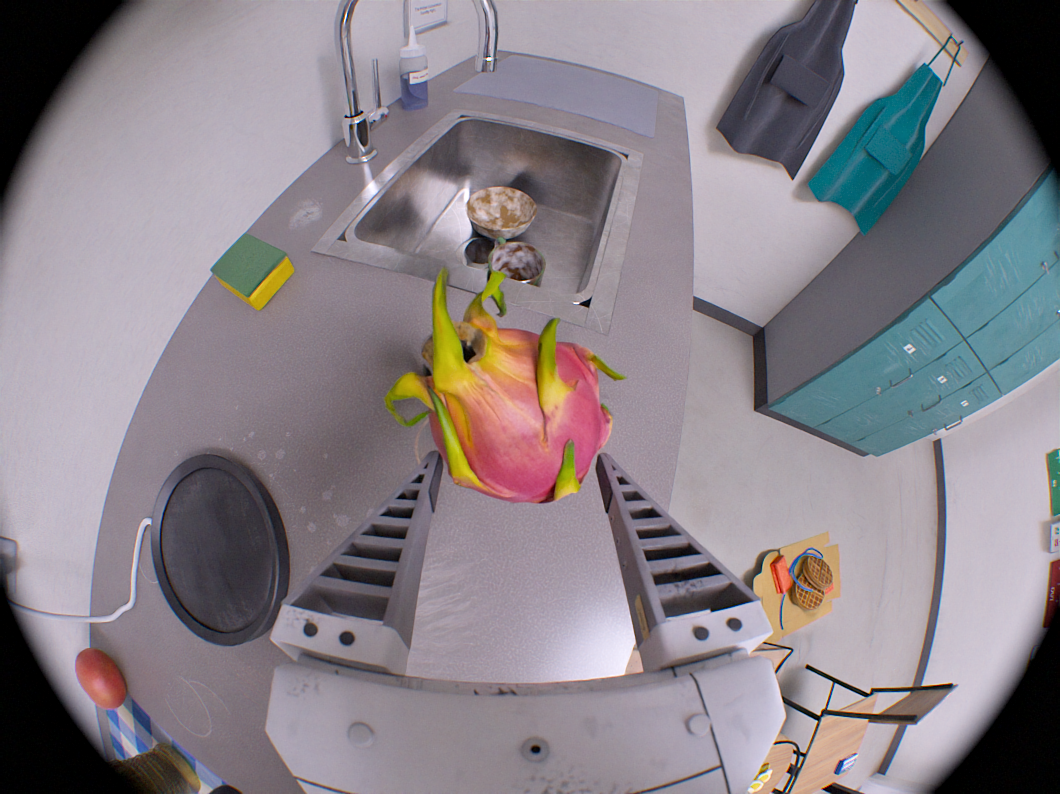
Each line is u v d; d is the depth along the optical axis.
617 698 0.059
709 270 1.355
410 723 0.050
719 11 0.478
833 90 0.483
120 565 0.178
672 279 0.415
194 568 0.201
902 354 0.743
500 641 0.243
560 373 0.122
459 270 0.374
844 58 0.403
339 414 0.299
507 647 0.241
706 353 1.497
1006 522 0.652
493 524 0.281
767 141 0.748
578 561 0.277
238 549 0.220
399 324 0.343
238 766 0.122
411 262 0.372
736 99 0.680
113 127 0.093
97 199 0.119
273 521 0.235
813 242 1.012
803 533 1.212
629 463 0.316
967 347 0.545
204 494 0.231
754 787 0.402
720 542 1.170
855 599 1.090
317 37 0.280
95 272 0.152
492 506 0.287
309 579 0.084
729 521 1.206
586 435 0.128
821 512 1.260
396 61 0.480
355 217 0.394
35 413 0.092
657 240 0.442
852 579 1.133
